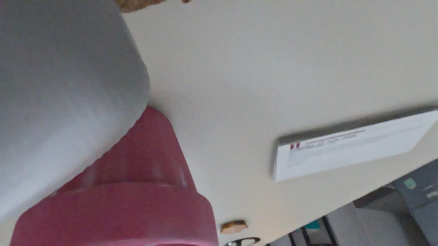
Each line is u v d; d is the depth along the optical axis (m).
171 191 0.174
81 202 0.153
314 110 0.301
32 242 0.147
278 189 0.461
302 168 0.385
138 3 0.160
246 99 0.265
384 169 0.482
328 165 0.394
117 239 0.144
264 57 0.227
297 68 0.245
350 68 0.258
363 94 0.295
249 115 0.286
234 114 0.279
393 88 0.297
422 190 2.434
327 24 0.213
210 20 0.192
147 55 0.204
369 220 2.338
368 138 0.352
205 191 0.412
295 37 0.217
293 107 0.289
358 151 0.376
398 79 0.286
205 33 0.199
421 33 0.240
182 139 0.296
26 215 0.162
